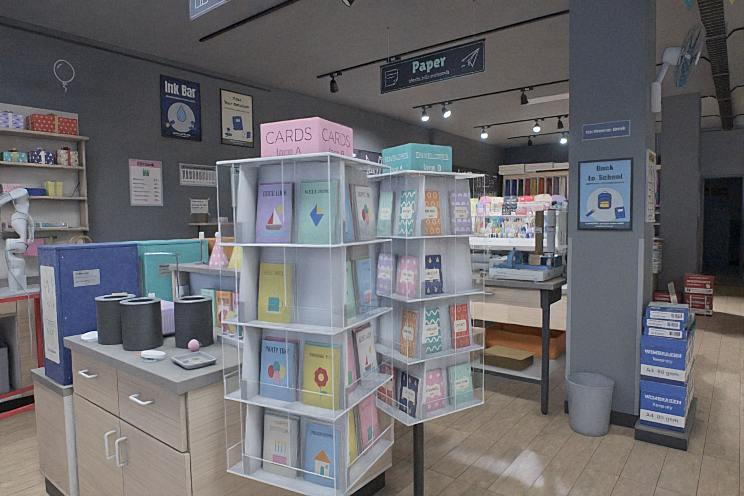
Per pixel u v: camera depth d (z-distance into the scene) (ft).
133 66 14.870
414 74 12.985
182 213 16.354
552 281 10.574
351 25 13.294
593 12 9.739
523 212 18.408
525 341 12.269
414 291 5.659
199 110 16.709
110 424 5.942
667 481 7.732
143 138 15.202
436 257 5.974
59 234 13.287
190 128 16.470
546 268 10.572
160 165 15.646
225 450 5.241
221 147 17.499
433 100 21.963
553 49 15.349
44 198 12.497
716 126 28.757
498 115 25.337
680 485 7.603
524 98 19.777
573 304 10.333
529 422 10.124
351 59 16.158
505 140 33.633
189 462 4.902
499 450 8.921
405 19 12.932
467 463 8.465
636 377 9.631
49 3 11.526
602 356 10.022
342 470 4.265
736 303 23.209
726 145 28.654
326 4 11.956
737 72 17.810
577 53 9.982
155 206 15.588
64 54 13.321
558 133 30.967
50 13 12.086
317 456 4.353
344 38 14.255
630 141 9.467
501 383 12.550
